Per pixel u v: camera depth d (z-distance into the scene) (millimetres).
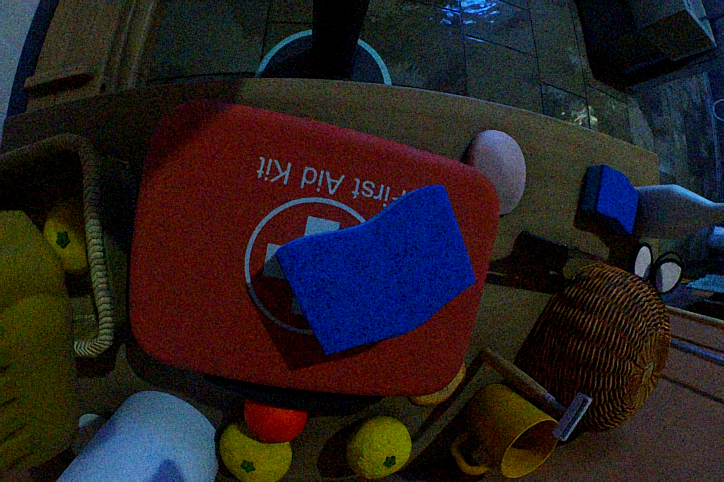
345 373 183
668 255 353
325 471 267
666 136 1564
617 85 1367
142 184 138
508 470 238
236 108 151
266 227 161
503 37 1124
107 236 156
